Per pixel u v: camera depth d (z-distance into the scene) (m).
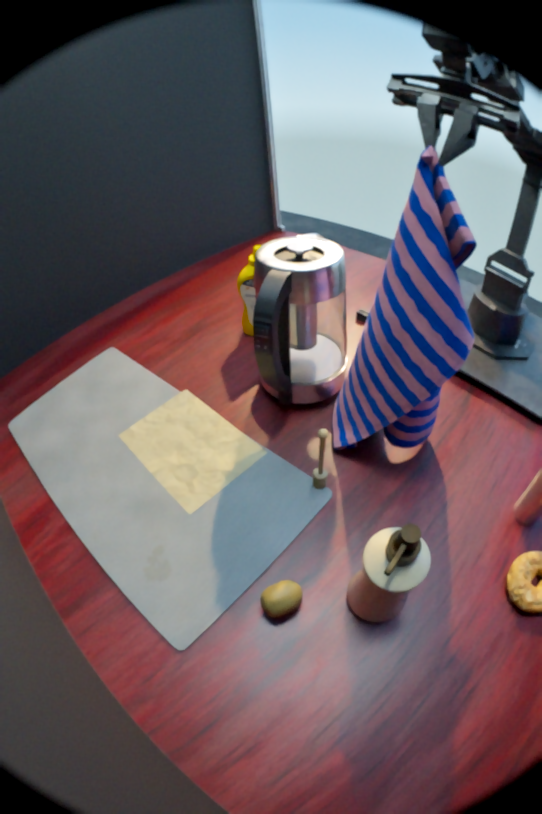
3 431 0.672
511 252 0.590
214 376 0.718
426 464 0.550
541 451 0.539
